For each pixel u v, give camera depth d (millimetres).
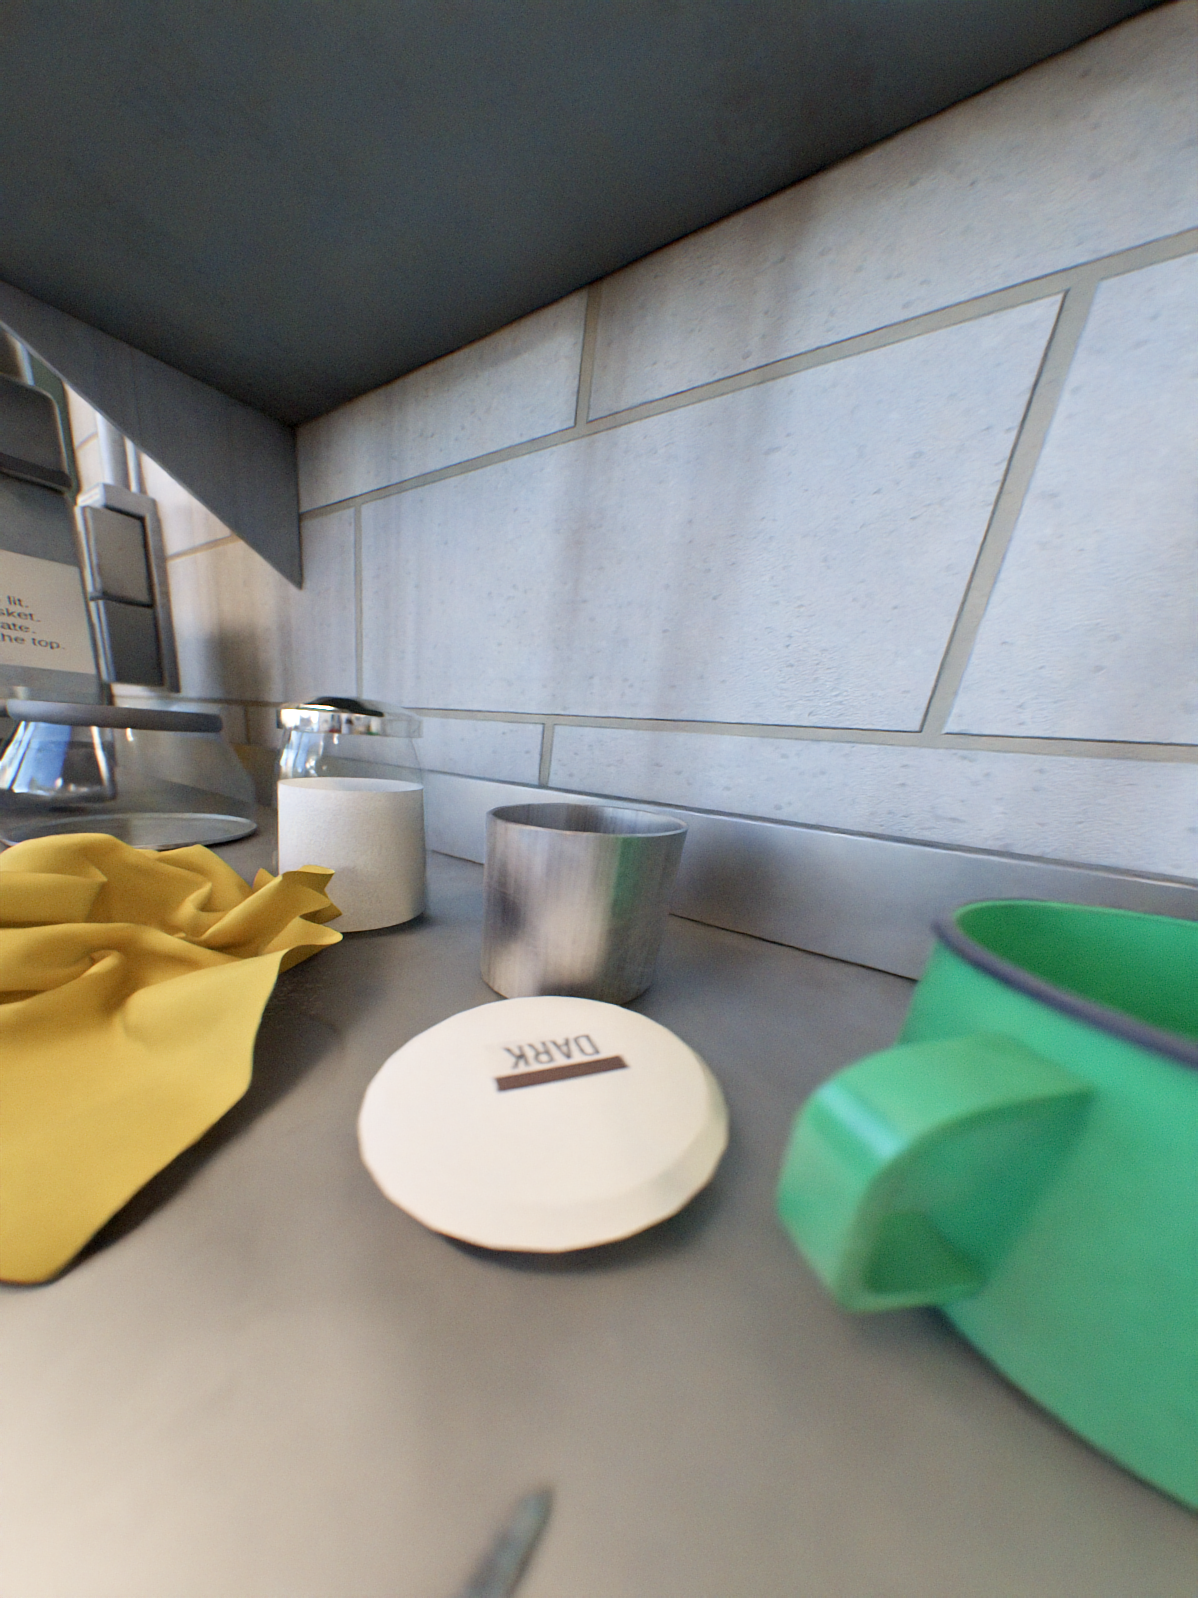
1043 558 185
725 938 250
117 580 551
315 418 388
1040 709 193
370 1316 79
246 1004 130
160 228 241
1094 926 118
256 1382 70
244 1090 116
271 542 409
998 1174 75
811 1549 59
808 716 238
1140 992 118
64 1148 96
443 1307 81
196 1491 60
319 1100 123
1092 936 119
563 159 199
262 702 514
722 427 235
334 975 184
